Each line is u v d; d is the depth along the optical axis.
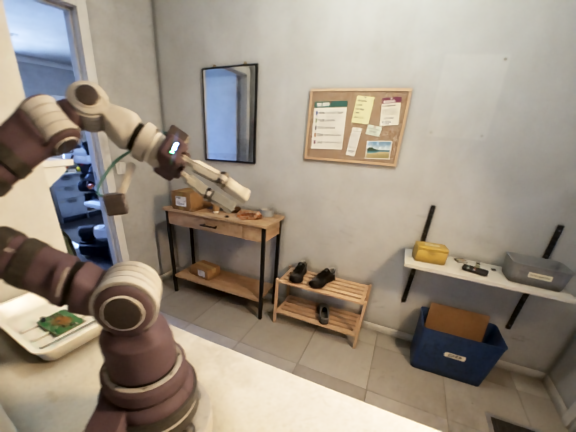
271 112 1.840
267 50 1.691
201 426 0.388
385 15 1.362
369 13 1.388
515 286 1.344
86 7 1.518
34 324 0.642
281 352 1.885
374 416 0.464
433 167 1.546
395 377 1.711
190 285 2.679
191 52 1.916
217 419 0.449
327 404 0.484
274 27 1.619
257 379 0.530
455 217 1.594
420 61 1.377
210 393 0.496
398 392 1.606
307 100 1.709
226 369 0.550
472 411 1.490
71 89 0.266
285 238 2.182
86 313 0.280
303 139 1.818
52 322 0.641
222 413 0.460
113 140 0.306
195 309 2.311
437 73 1.365
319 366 1.780
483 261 1.613
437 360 1.692
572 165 1.255
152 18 1.927
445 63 1.333
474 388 1.641
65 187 4.214
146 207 2.346
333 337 2.051
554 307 1.524
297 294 2.344
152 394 0.316
